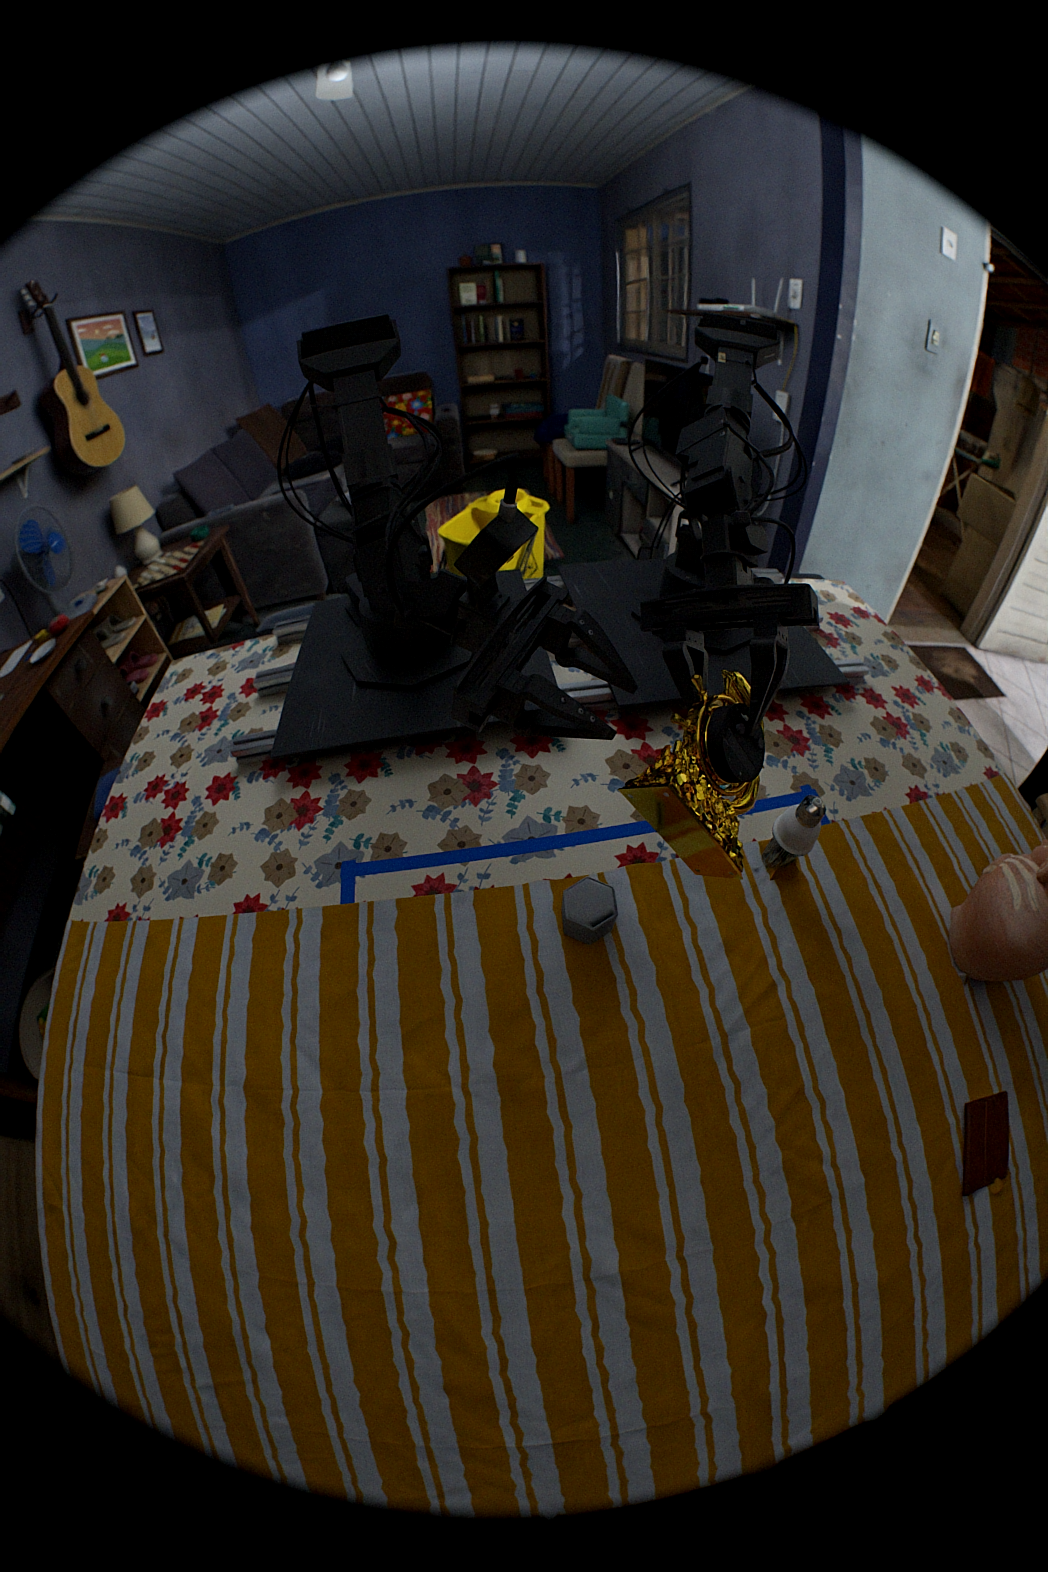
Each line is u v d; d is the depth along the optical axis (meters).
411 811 0.550
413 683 0.619
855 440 1.108
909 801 0.502
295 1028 0.400
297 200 1.360
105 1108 0.326
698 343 0.380
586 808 0.537
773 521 0.330
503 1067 0.373
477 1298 0.243
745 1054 0.358
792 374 1.105
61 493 1.151
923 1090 0.294
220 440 2.349
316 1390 0.164
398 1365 0.194
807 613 0.291
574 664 0.400
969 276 0.445
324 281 2.119
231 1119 0.339
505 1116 0.347
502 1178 0.313
